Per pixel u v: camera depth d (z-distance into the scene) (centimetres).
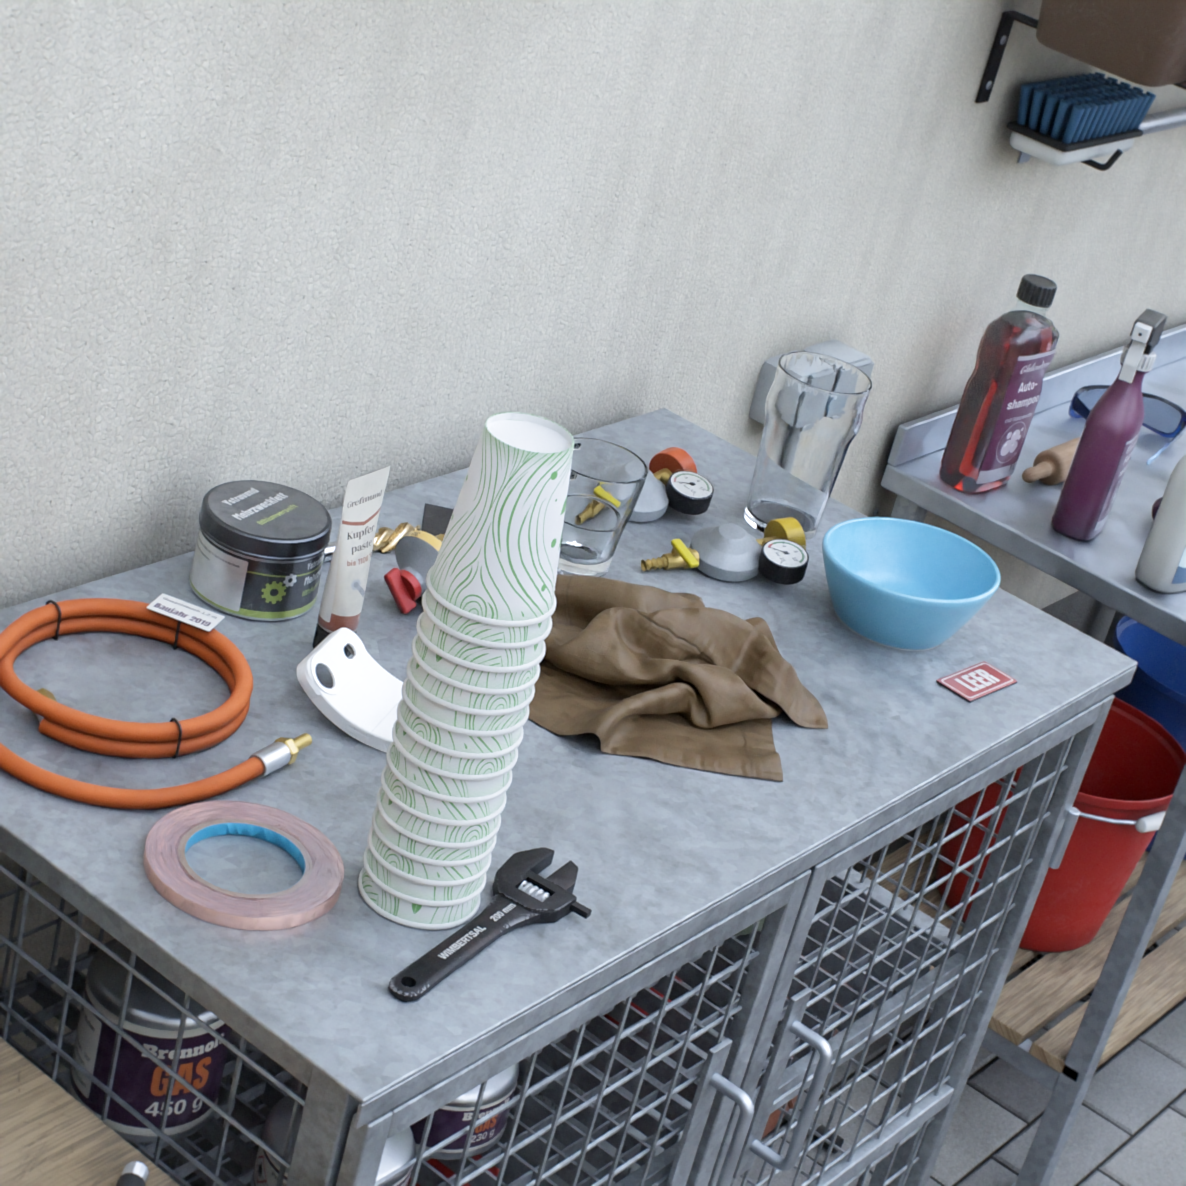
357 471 211.8
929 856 329.1
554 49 205.7
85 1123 155.9
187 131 177.0
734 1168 186.5
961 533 319.7
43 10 161.6
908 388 287.7
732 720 189.3
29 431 178.7
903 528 216.4
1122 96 276.0
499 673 151.1
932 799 194.5
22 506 181.8
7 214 167.4
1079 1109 325.5
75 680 175.6
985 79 266.0
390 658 188.2
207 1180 184.9
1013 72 271.3
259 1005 149.1
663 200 229.1
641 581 208.8
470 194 206.0
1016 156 281.4
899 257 270.7
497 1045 154.0
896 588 215.9
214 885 156.8
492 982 156.3
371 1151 148.2
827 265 259.0
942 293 283.0
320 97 186.2
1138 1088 332.5
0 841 161.8
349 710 177.3
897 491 289.4
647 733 186.8
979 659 210.5
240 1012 151.0
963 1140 314.3
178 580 191.2
